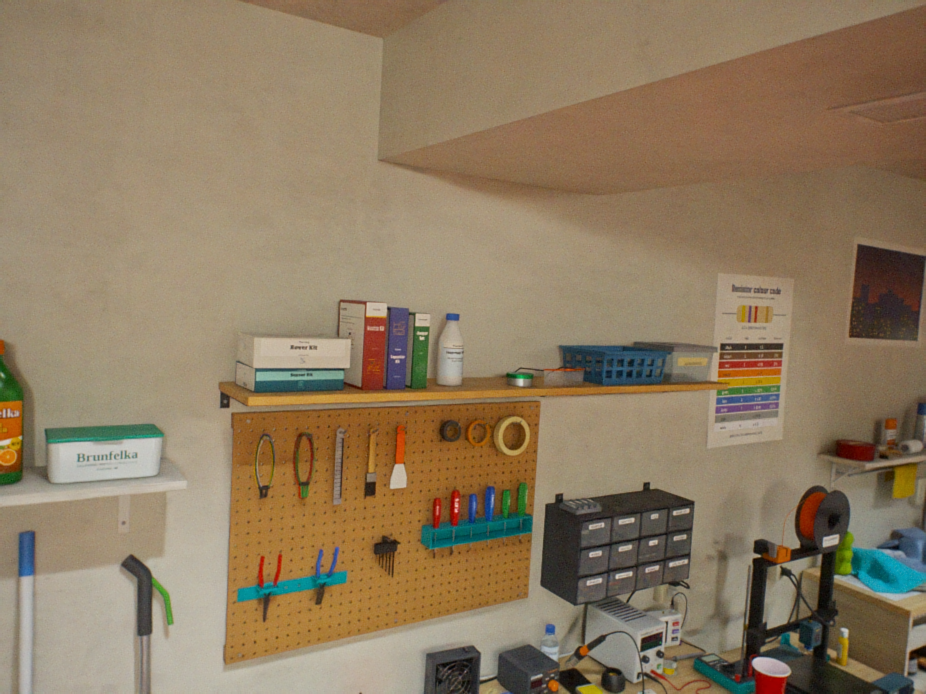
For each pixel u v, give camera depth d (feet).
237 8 5.000
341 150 5.493
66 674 4.794
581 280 6.885
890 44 2.661
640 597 7.717
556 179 6.089
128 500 4.889
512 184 6.361
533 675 6.204
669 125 4.044
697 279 7.755
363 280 5.684
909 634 8.149
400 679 6.194
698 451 8.012
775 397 8.672
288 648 5.528
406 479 5.864
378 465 5.803
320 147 5.403
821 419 9.239
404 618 6.061
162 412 4.971
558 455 6.924
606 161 5.185
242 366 4.927
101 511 4.820
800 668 7.558
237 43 5.020
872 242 9.505
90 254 4.652
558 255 6.708
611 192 6.636
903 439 10.393
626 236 7.146
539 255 6.590
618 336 7.208
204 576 5.223
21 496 3.993
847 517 7.720
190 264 4.983
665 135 4.288
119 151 4.688
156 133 4.796
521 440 6.468
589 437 7.119
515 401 6.561
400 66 5.342
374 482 5.698
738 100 3.484
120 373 4.808
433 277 6.018
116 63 4.635
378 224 5.710
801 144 4.319
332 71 5.401
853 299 9.379
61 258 4.567
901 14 2.393
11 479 4.155
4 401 4.094
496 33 4.308
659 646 6.764
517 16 4.134
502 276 6.391
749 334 8.303
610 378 6.321
